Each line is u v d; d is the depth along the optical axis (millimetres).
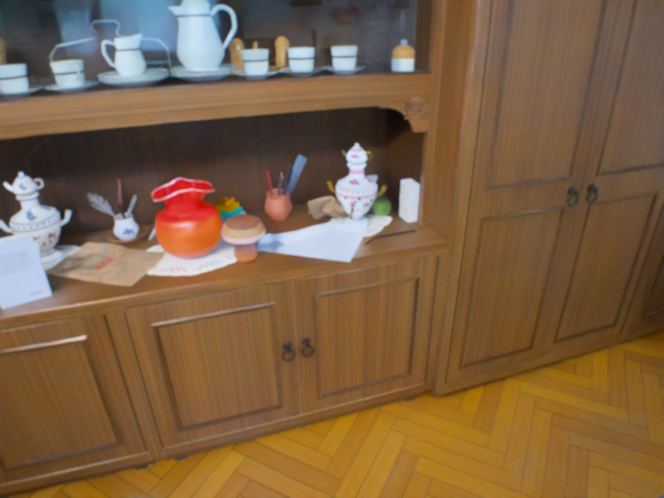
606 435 1453
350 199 1334
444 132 1257
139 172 1380
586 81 1208
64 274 1170
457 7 1103
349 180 1345
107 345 1130
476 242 1331
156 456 1334
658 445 1406
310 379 1389
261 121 1428
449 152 1249
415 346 1468
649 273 1669
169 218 1170
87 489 1309
